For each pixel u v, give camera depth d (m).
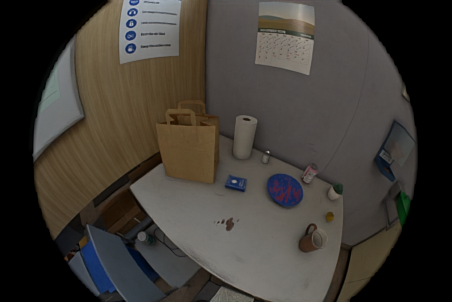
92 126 0.294
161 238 0.560
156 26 0.286
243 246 0.355
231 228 0.410
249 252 0.336
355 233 0.525
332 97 0.379
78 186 0.271
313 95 0.437
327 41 0.239
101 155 0.371
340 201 0.463
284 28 0.313
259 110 0.657
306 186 0.564
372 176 0.351
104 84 0.270
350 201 0.510
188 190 0.534
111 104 0.339
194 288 0.561
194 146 0.480
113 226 0.618
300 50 0.347
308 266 0.254
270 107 0.609
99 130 0.331
